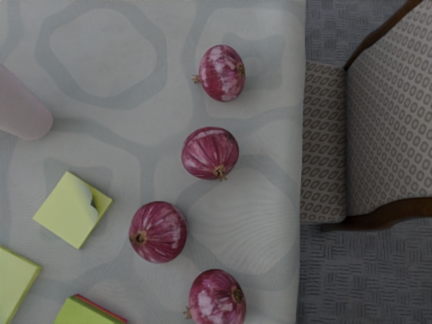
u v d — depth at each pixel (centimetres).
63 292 42.2
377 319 114.5
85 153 46.4
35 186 45.2
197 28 51.1
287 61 49.0
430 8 54.4
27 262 42.0
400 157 56.1
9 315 40.5
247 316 41.9
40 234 43.8
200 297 36.0
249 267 43.1
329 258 118.8
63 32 50.5
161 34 50.8
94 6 51.7
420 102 52.9
